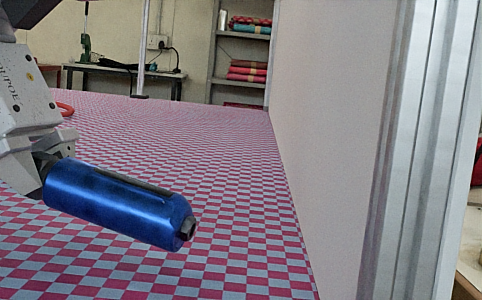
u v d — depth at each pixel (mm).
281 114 1154
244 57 4676
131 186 430
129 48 4649
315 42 624
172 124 1349
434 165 171
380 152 184
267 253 493
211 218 583
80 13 4600
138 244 480
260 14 4625
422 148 175
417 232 176
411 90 168
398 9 180
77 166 442
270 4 4614
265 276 438
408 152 171
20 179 430
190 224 425
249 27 4155
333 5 501
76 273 405
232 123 1512
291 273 451
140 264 436
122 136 1076
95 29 4621
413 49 166
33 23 455
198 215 589
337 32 458
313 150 536
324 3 575
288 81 1037
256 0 4607
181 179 754
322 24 573
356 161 323
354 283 294
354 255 302
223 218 588
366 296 182
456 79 167
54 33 4621
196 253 473
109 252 454
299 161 664
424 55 166
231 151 1035
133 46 4647
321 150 479
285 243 526
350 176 337
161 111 1631
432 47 170
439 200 173
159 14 4592
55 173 439
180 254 467
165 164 845
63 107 1329
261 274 442
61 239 473
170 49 4656
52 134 479
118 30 4626
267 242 523
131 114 1470
